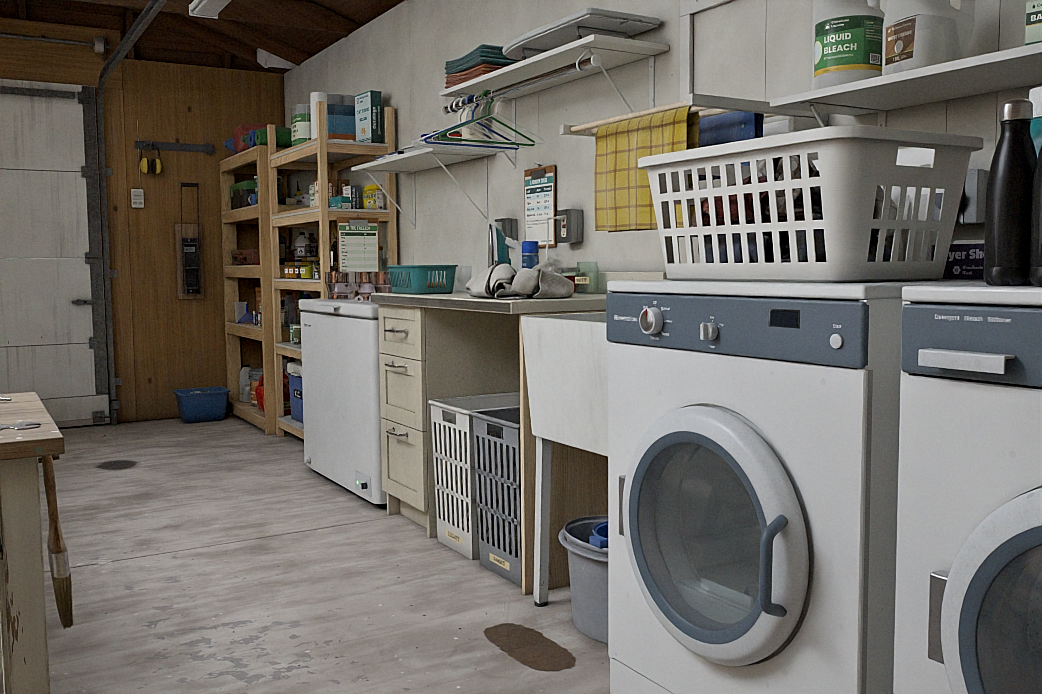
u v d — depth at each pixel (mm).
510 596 2839
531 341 2635
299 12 5229
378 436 3811
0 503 1147
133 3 4788
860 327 1472
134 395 6132
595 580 2475
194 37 6211
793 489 1605
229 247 6304
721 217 1829
